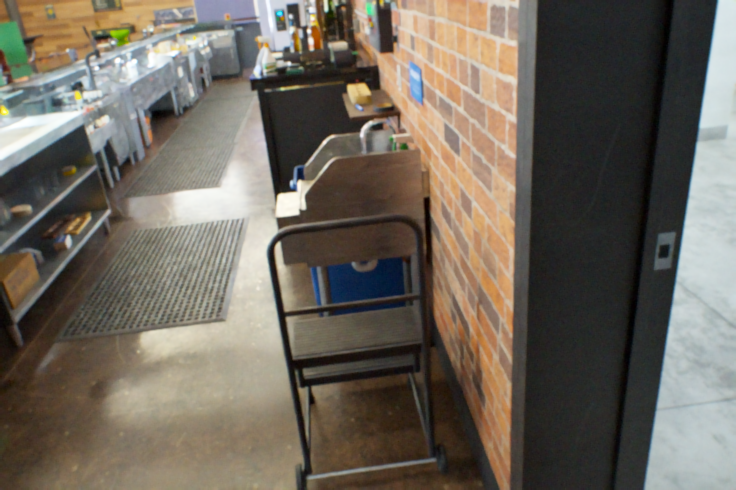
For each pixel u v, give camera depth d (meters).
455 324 2.112
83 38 17.363
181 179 5.411
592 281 1.206
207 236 4.108
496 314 1.520
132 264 3.770
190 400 2.468
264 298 3.218
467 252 1.771
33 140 3.283
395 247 2.390
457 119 1.687
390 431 2.192
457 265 1.945
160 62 7.958
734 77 4.858
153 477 2.090
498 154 1.328
